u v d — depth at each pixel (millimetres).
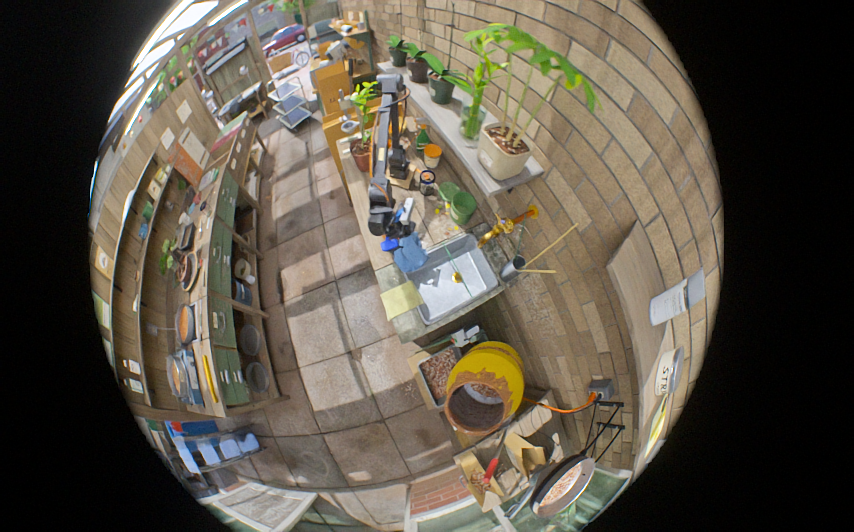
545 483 199
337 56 1599
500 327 1249
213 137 1770
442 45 744
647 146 171
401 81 639
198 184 1368
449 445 1115
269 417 1151
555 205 563
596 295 446
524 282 870
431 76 650
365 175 1158
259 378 1207
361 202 1074
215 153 1658
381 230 701
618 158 274
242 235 1759
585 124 339
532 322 867
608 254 381
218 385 604
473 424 598
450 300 956
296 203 2161
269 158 2591
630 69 119
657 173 163
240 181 1708
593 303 464
